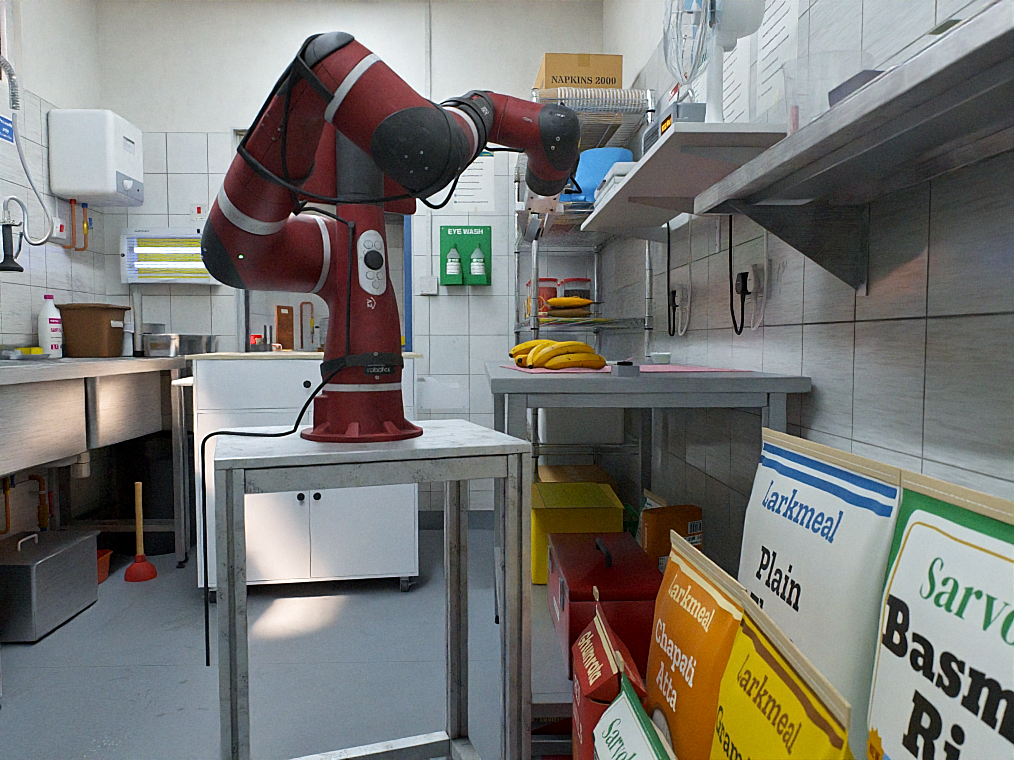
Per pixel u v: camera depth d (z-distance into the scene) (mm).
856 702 950
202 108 3678
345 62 905
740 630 1001
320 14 3673
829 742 712
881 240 1169
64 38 3343
